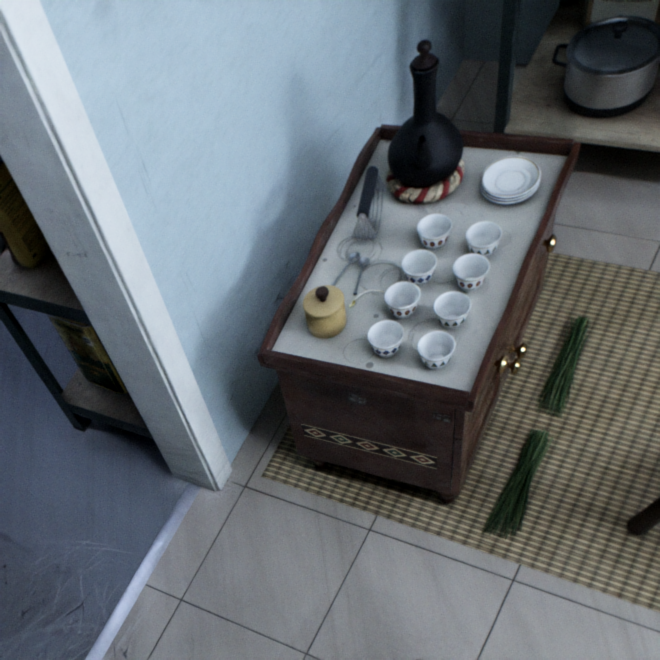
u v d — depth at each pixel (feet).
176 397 5.338
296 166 5.594
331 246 5.214
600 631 5.166
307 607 5.835
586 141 6.000
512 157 4.945
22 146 3.721
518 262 4.740
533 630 5.296
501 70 5.845
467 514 5.737
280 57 4.899
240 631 5.914
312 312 4.776
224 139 4.726
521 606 5.382
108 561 6.492
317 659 5.665
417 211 5.123
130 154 4.071
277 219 5.649
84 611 6.372
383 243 5.098
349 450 5.617
